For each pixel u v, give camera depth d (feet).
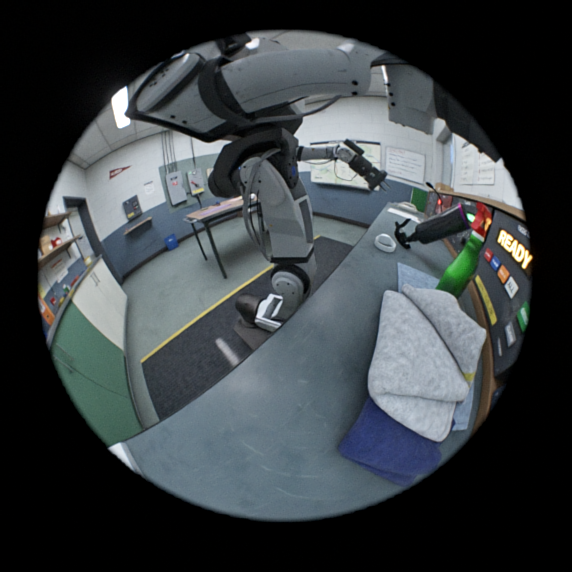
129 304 4.003
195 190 7.912
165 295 4.441
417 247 1.224
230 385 0.442
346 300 0.763
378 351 0.387
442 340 0.277
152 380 1.856
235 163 1.002
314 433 0.275
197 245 7.953
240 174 0.893
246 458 0.183
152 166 4.638
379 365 0.316
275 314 2.258
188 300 4.196
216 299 4.192
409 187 4.707
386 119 2.834
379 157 4.843
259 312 2.404
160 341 2.854
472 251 0.320
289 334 0.635
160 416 1.165
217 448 0.199
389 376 0.258
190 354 2.687
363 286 0.834
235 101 0.166
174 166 5.912
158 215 6.854
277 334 0.639
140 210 5.337
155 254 7.745
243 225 9.808
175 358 2.529
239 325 2.808
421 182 3.959
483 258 0.365
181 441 0.172
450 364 0.179
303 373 0.482
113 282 3.084
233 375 0.480
